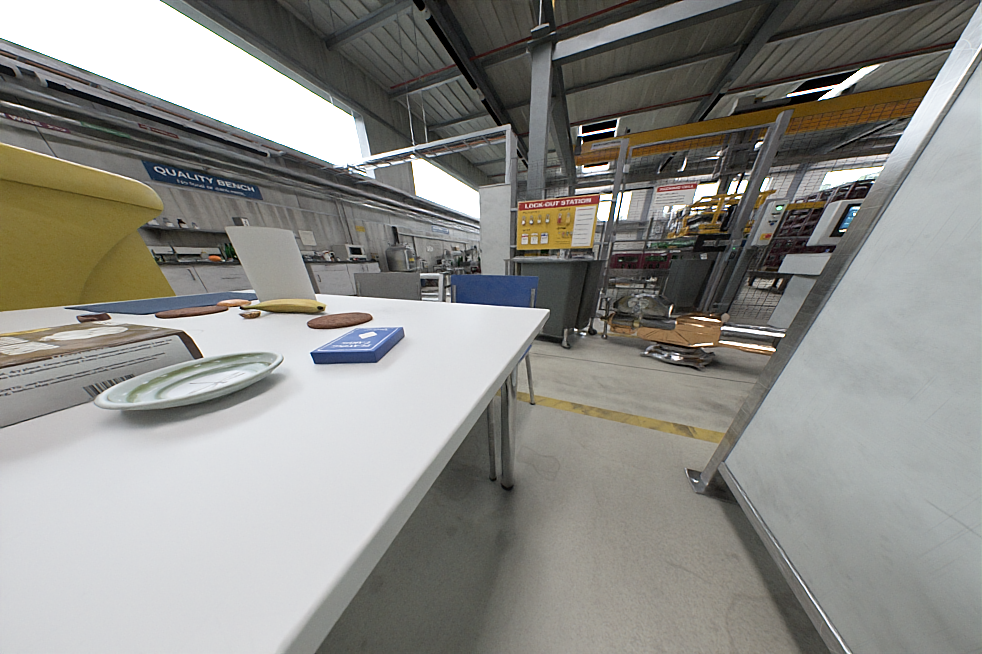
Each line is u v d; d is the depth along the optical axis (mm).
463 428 157
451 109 5638
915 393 307
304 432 144
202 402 175
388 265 5415
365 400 177
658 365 1496
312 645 72
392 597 473
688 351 1487
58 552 85
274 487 109
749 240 2035
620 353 1693
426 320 416
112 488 109
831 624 354
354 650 408
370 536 90
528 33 3769
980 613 238
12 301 622
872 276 373
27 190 662
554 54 2166
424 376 213
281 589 75
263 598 73
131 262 880
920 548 283
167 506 101
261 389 194
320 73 3852
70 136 2135
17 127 1939
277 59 3345
